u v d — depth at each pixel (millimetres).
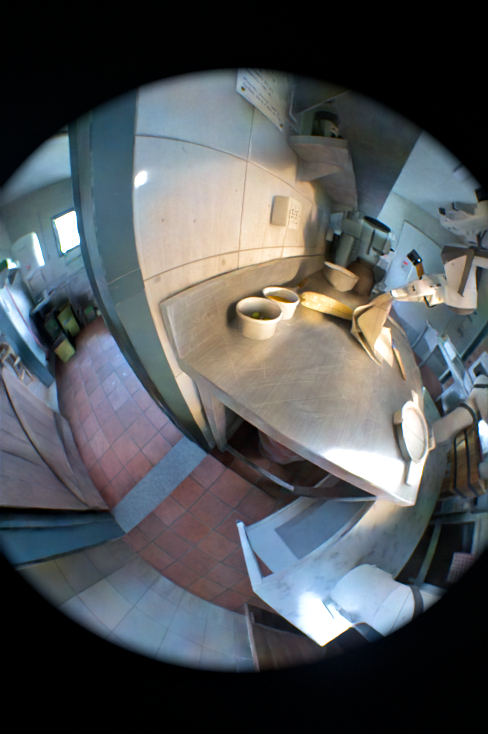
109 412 992
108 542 261
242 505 740
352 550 124
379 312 289
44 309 970
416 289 162
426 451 134
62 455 460
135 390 1149
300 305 395
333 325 356
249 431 1052
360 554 105
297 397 227
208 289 217
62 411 854
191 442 969
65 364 1198
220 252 218
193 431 539
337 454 174
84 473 579
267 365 259
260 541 454
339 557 120
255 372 249
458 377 372
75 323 1460
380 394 238
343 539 157
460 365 387
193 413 465
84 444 764
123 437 901
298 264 437
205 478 833
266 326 266
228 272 265
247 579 340
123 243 95
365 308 360
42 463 223
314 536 393
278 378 245
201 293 211
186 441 968
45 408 522
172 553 434
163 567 324
